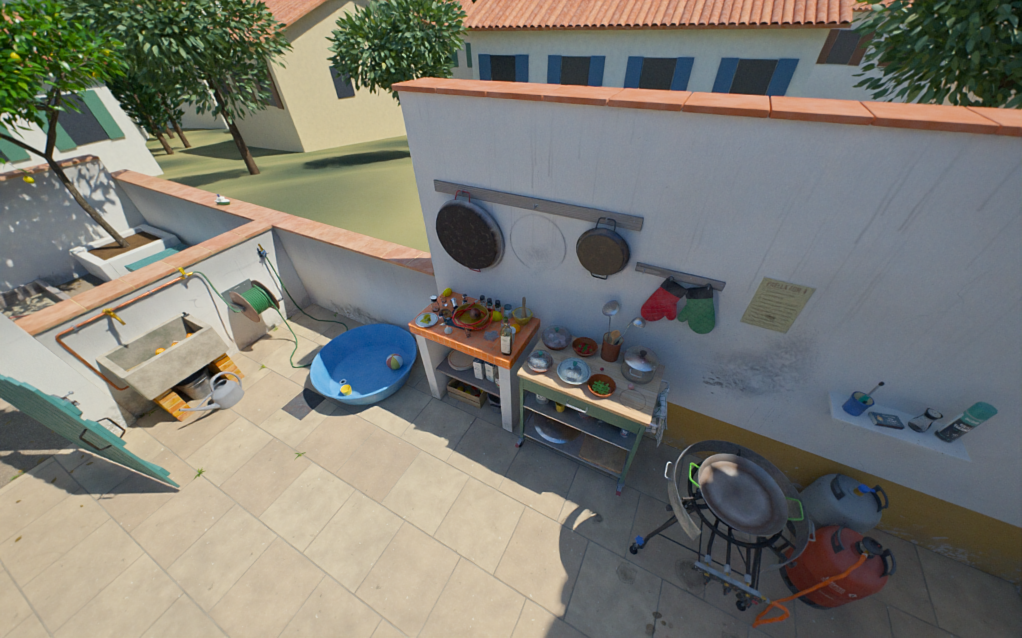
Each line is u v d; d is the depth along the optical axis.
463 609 1.977
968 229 1.248
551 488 2.471
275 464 2.641
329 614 1.971
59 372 2.477
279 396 3.118
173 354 2.701
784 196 1.437
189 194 4.091
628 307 2.114
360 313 3.737
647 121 1.502
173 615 1.980
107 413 2.772
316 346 3.584
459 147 1.997
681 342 2.088
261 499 2.450
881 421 1.671
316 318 3.919
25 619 1.982
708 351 2.040
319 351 3.191
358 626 1.929
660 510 2.350
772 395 2.017
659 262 1.854
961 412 1.612
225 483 2.539
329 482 2.531
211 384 2.889
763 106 1.324
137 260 4.444
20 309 4.137
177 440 2.808
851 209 1.364
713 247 1.684
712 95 1.512
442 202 2.297
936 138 1.157
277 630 1.924
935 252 1.326
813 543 1.850
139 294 2.754
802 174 1.369
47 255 4.361
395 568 2.130
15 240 4.120
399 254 2.970
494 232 2.158
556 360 2.234
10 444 2.808
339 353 3.364
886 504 1.851
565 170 1.793
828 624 1.901
